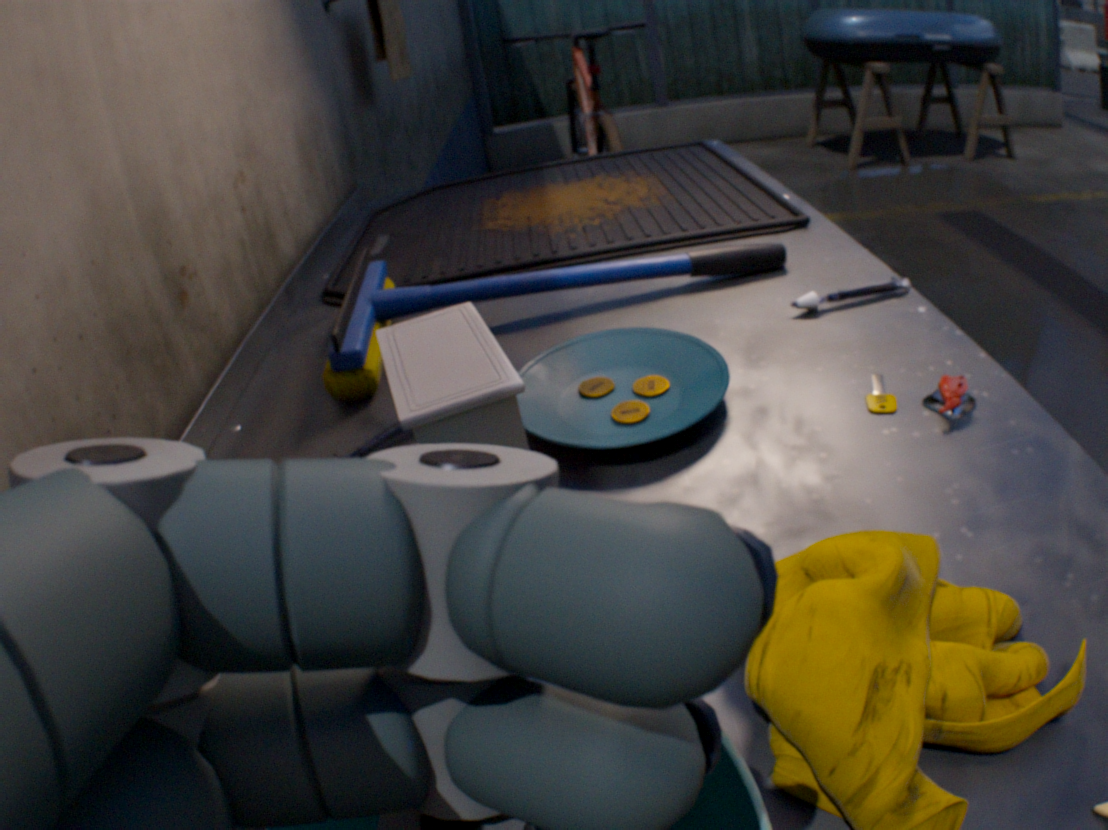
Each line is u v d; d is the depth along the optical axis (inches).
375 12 49.50
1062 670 10.13
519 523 2.81
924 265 96.26
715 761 3.35
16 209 13.19
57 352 14.88
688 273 26.61
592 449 18.95
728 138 174.13
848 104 158.56
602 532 2.65
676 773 2.94
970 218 110.68
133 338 18.90
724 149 45.65
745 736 10.93
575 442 18.08
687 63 163.84
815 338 22.17
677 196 36.37
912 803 8.19
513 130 170.56
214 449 21.92
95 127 16.94
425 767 3.32
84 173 16.45
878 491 15.63
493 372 12.24
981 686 9.31
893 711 8.95
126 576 2.05
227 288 26.23
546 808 2.94
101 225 17.42
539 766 2.99
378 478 2.96
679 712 3.23
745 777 5.84
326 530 2.71
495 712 3.25
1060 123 173.48
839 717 8.83
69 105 15.39
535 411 20.09
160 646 2.17
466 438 12.07
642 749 2.94
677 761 2.97
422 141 79.36
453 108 115.57
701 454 18.02
